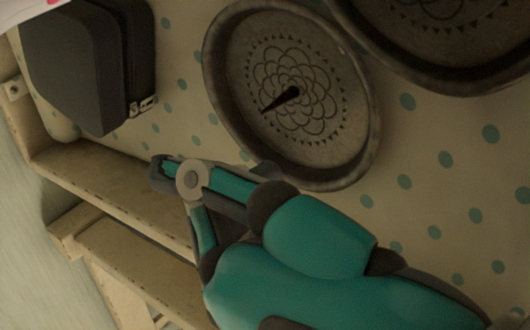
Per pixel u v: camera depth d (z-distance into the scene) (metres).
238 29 0.202
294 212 0.087
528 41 0.091
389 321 0.066
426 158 0.164
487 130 0.124
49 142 0.491
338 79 0.175
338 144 0.201
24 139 0.469
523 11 0.089
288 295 0.083
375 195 0.206
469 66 0.112
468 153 0.140
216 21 0.196
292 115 0.214
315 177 0.220
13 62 0.421
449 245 0.177
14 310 0.586
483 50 0.104
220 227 0.111
